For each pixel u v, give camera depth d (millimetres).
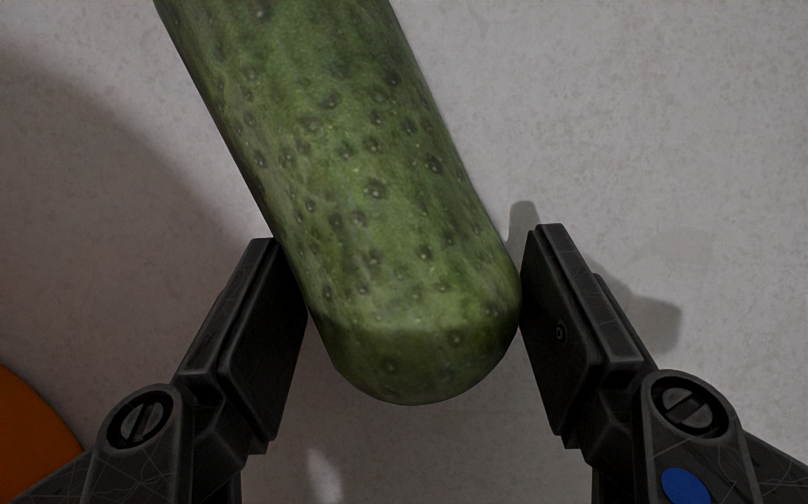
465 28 115
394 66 75
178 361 128
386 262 71
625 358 56
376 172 71
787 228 122
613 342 58
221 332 65
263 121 72
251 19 68
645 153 119
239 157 82
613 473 62
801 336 126
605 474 64
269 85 69
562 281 71
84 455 58
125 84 117
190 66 81
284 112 70
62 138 119
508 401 129
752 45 115
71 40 116
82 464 57
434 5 114
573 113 118
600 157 119
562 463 132
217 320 68
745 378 128
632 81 117
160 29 115
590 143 119
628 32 115
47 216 122
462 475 132
